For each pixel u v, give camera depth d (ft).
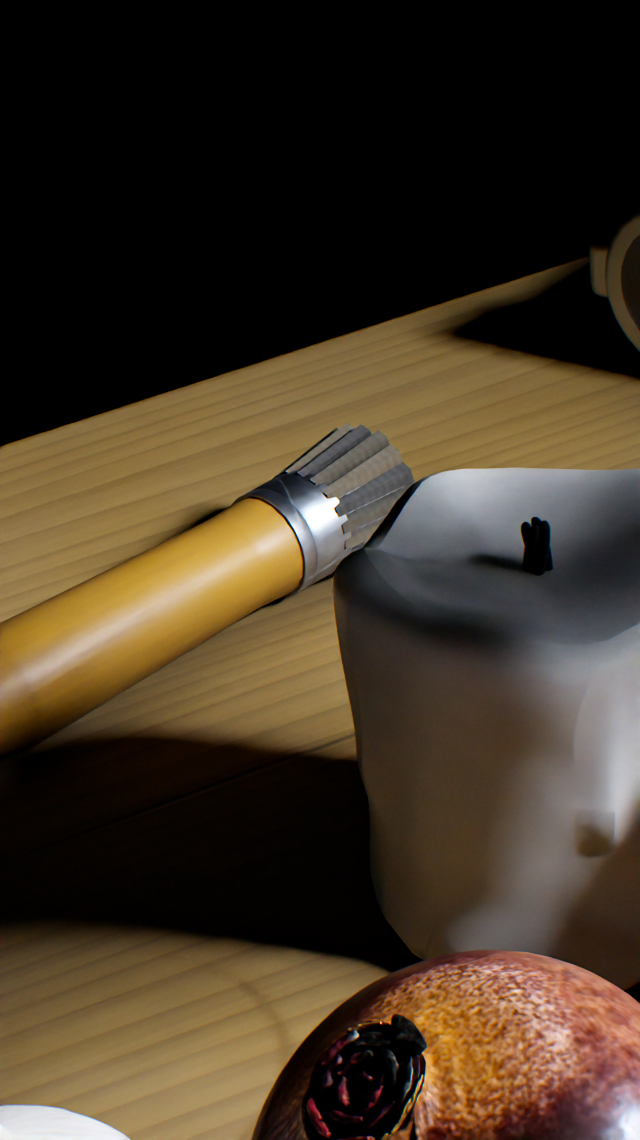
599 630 1.771
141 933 1.965
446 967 1.546
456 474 1.920
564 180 9.658
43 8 9.295
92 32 9.394
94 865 2.037
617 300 2.519
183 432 2.562
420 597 1.806
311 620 2.273
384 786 1.862
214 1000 1.895
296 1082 1.544
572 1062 1.468
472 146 8.439
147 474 2.506
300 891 1.982
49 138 8.899
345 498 2.277
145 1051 1.861
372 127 8.610
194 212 7.842
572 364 2.578
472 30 9.211
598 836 1.806
